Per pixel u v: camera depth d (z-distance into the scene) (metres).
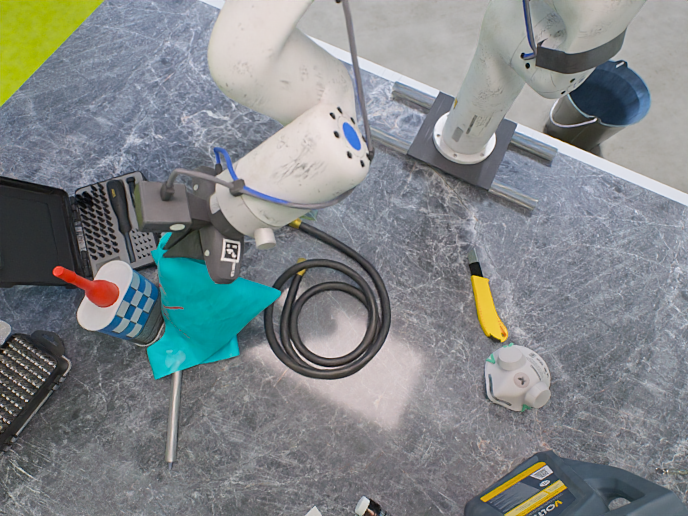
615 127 1.508
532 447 0.673
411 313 0.741
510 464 0.664
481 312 0.730
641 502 0.431
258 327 0.726
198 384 0.692
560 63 0.511
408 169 0.840
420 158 0.818
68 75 0.896
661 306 0.757
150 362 0.685
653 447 0.677
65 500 0.632
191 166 0.830
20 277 0.647
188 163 0.832
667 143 1.758
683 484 0.660
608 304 0.756
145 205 0.354
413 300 0.749
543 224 0.807
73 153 0.833
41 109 0.866
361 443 0.668
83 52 0.918
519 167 0.848
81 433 0.663
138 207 0.361
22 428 0.654
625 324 0.745
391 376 0.704
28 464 0.646
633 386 0.709
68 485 0.638
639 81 1.573
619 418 0.691
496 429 0.681
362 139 0.356
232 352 0.690
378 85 0.909
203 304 0.548
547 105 1.808
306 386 0.695
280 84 0.316
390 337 0.726
